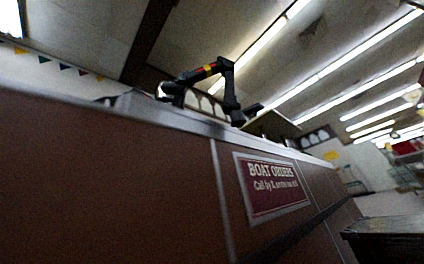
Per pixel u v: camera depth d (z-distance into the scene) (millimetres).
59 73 1906
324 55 3847
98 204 236
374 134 11538
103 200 242
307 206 804
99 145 277
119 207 252
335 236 867
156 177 320
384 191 6065
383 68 4759
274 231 504
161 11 1744
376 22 3306
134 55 2126
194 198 358
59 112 260
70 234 201
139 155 319
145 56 2179
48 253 182
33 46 1815
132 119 350
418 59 4548
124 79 2429
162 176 331
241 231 406
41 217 192
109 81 2342
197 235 319
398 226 653
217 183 433
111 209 243
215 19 2667
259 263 380
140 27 1844
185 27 2687
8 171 192
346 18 3102
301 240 593
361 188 6187
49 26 1679
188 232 309
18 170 198
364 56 4145
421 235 544
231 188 464
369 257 650
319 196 1037
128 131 329
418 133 14351
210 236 338
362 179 6455
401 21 3303
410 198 3339
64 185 220
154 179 315
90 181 243
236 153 579
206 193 389
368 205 3603
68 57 1995
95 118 295
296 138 8917
